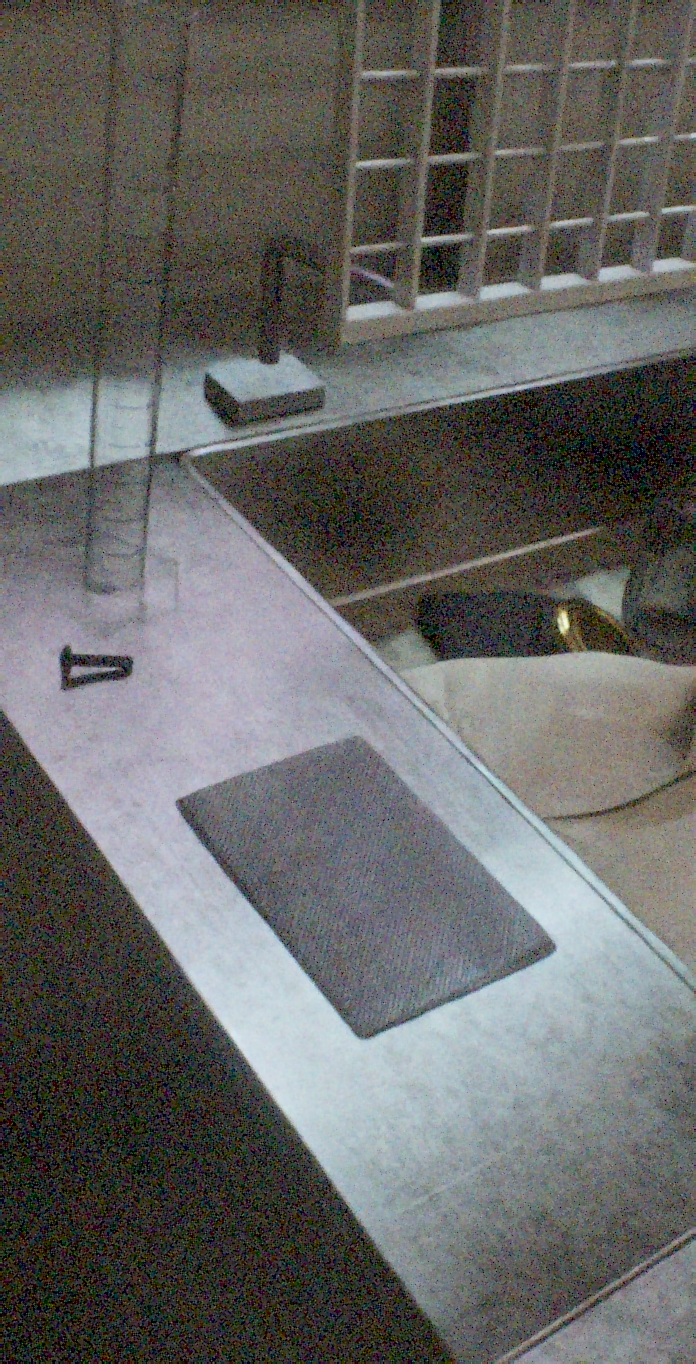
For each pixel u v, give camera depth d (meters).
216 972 0.510
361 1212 0.447
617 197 1.145
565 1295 0.437
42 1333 0.809
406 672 0.819
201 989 0.503
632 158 1.129
